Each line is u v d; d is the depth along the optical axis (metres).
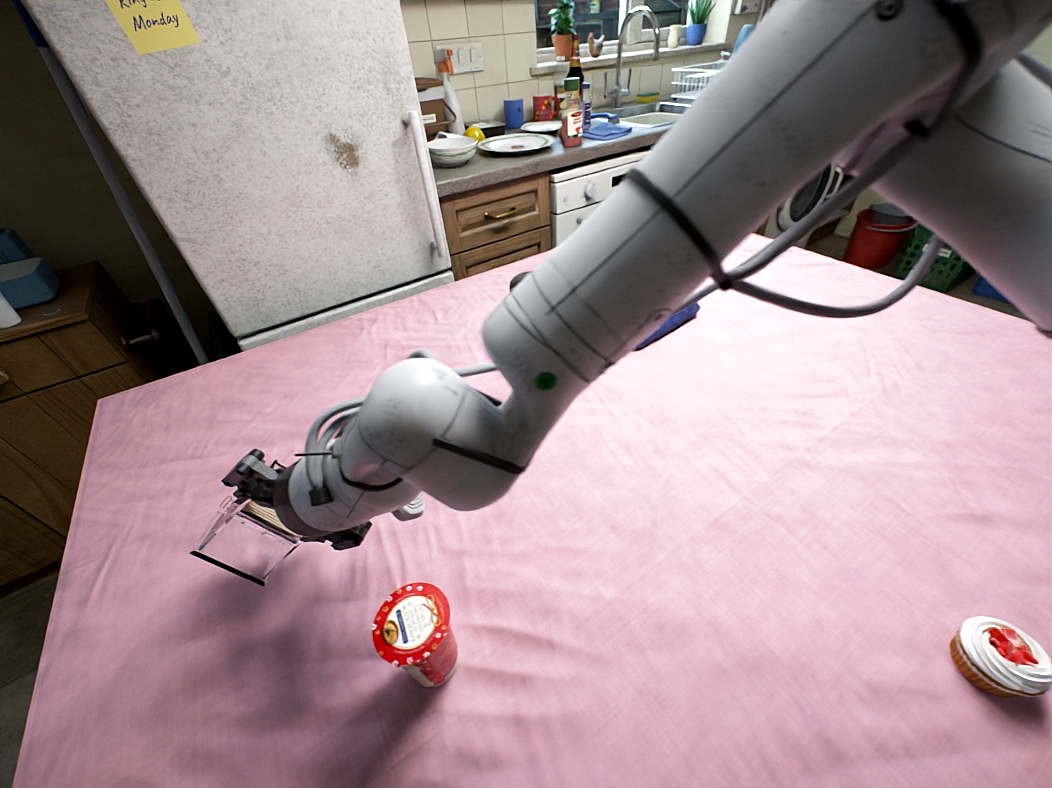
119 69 0.719
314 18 0.823
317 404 0.787
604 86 1.955
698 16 2.073
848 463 0.620
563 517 0.579
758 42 0.172
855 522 0.549
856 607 0.473
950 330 0.848
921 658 0.433
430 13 1.446
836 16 0.159
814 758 0.381
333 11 0.833
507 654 0.457
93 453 0.724
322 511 0.321
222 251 0.931
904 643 0.444
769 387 0.752
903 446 0.637
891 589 0.485
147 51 0.726
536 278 0.217
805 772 0.374
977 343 0.812
